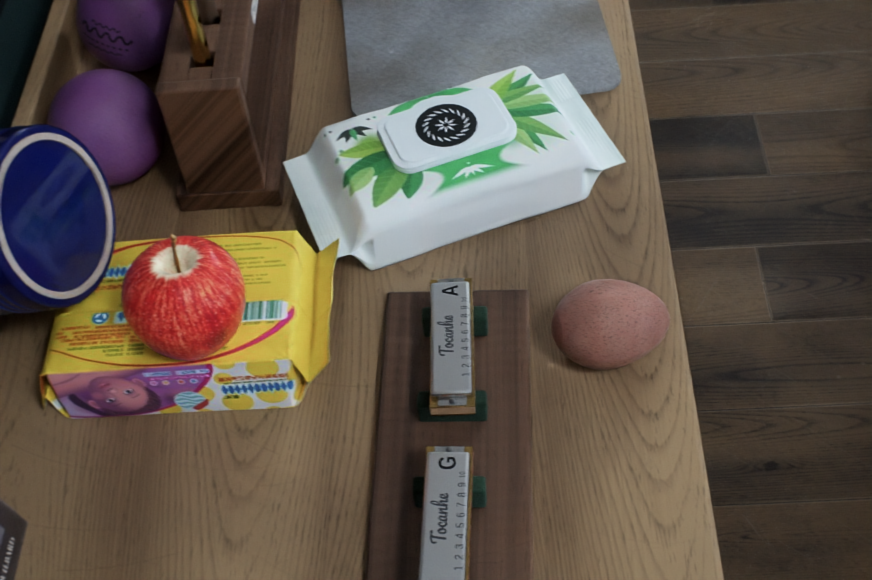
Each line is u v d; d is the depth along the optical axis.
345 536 0.730
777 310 1.886
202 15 0.869
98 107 0.873
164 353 0.733
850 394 1.776
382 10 1.049
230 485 0.759
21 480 0.772
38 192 0.743
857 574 1.594
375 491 0.735
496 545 0.705
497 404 0.769
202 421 0.791
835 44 2.279
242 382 0.771
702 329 1.873
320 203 0.872
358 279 0.860
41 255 0.741
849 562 1.606
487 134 0.854
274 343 0.763
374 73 0.995
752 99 2.198
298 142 0.956
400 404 0.774
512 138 0.858
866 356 1.817
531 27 1.019
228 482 0.760
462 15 1.036
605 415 0.771
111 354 0.766
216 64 0.841
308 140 0.957
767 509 1.667
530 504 0.721
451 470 0.694
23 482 0.771
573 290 0.775
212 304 0.716
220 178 0.888
